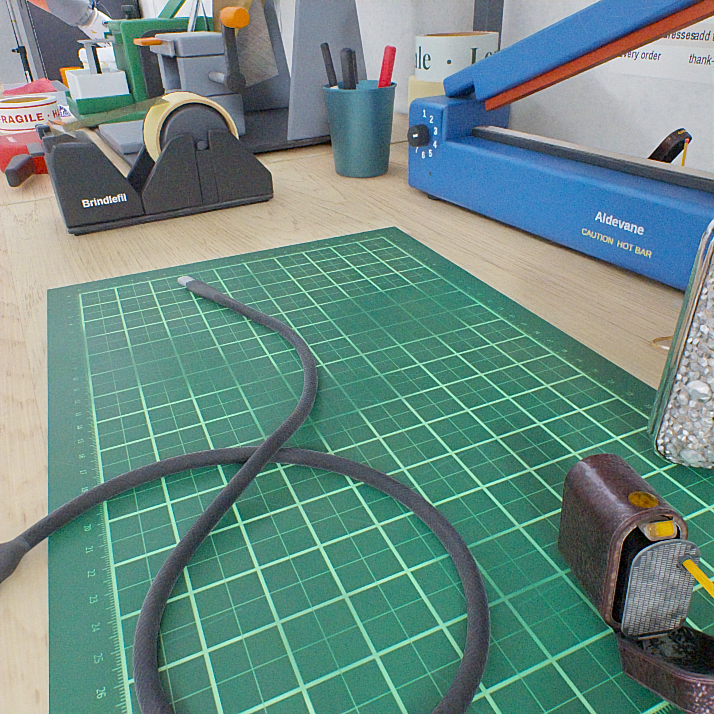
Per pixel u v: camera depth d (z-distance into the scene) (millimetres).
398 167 767
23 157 753
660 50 681
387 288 445
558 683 188
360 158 713
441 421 305
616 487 193
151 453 291
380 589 220
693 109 669
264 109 1101
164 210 604
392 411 314
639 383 328
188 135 584
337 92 678
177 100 582
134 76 1078
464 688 180
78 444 299
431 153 608
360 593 219
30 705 191
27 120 1058
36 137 823
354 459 282
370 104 679
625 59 721
